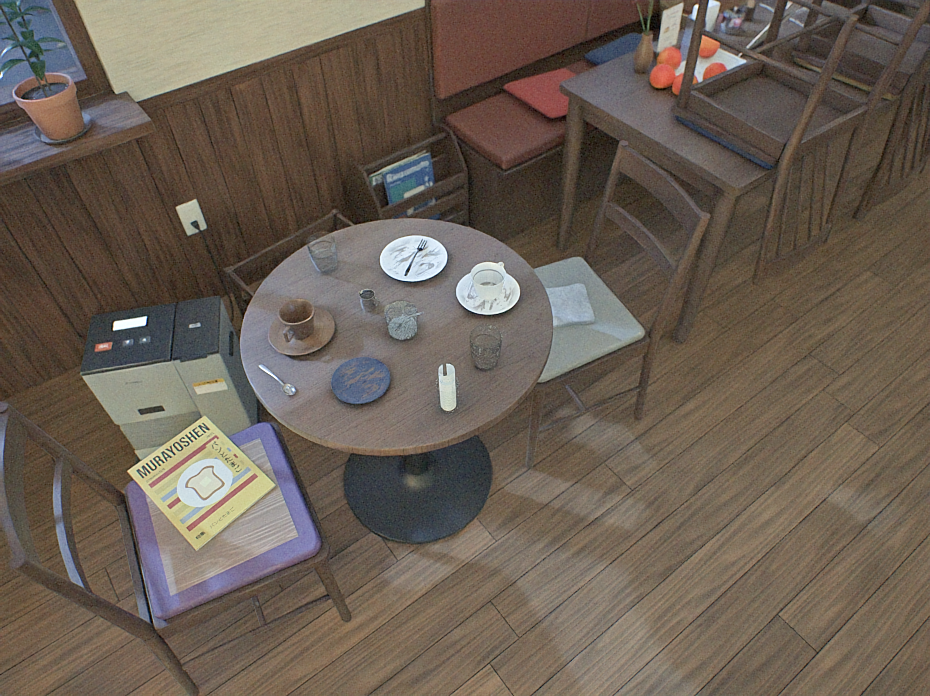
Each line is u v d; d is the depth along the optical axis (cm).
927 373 228.5
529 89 261.7
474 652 172.8
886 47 222.6
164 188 217.3
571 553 189.5
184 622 139.8
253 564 143.3
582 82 220.7
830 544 189.8
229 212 237.2
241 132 221.8
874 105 189.0
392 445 131.4
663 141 197.8
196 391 192.7
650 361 194.5
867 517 194.9
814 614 177.4
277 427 169.3
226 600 141.3
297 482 159.1
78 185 200.4
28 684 169.7
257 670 170.9
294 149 237.8
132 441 203.9
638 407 212.8
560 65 290.6
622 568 186.4
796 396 223.2
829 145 196.6
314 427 134.5
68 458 141.5
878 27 232.0
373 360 143.7
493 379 141.6
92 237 212.6
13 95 167.4
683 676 168.2
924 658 169.9
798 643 172.8
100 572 188.3
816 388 225.2
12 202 192.2
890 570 184.7
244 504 151.7
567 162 240.7
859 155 311.2
